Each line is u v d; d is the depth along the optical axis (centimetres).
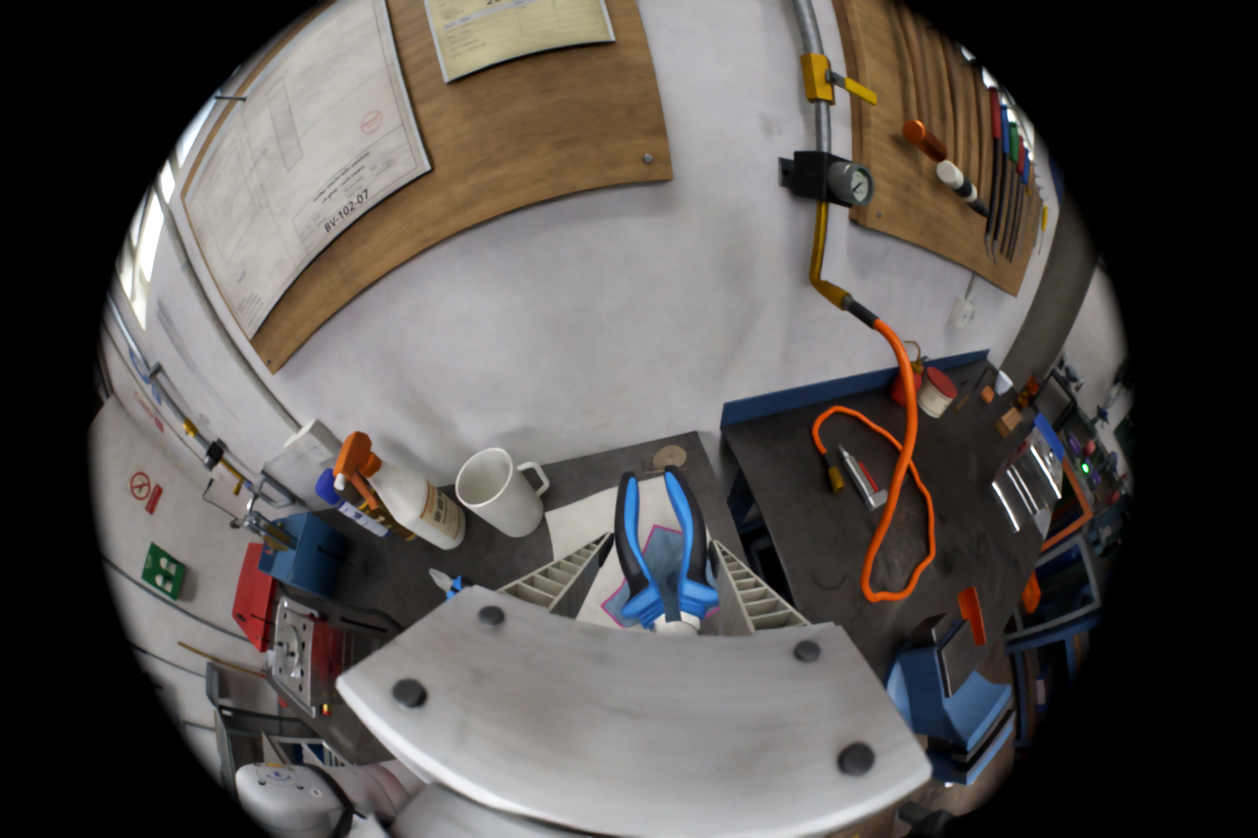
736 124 13.9
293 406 28.9
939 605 16.9
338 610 34.6
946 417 36.9
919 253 21.3
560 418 44.3
